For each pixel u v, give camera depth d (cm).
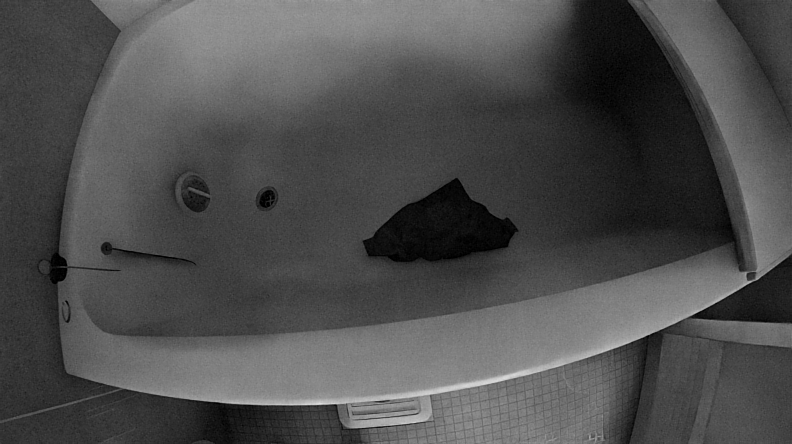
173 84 47.2
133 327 28.6
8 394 11.2
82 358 23.0
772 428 18.1
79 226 27.9
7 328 14.1
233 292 57.7
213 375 23.3
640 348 64.1
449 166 69.8
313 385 23.3
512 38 56.6
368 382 23.3
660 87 59.9
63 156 27.1
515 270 45.0
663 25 25.2
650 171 68.5
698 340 46.0
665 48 26.1
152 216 44.3
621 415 60.7
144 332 26.3
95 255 30.6
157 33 36.5
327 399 23.1
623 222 65.8
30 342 17.6
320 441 61.7
